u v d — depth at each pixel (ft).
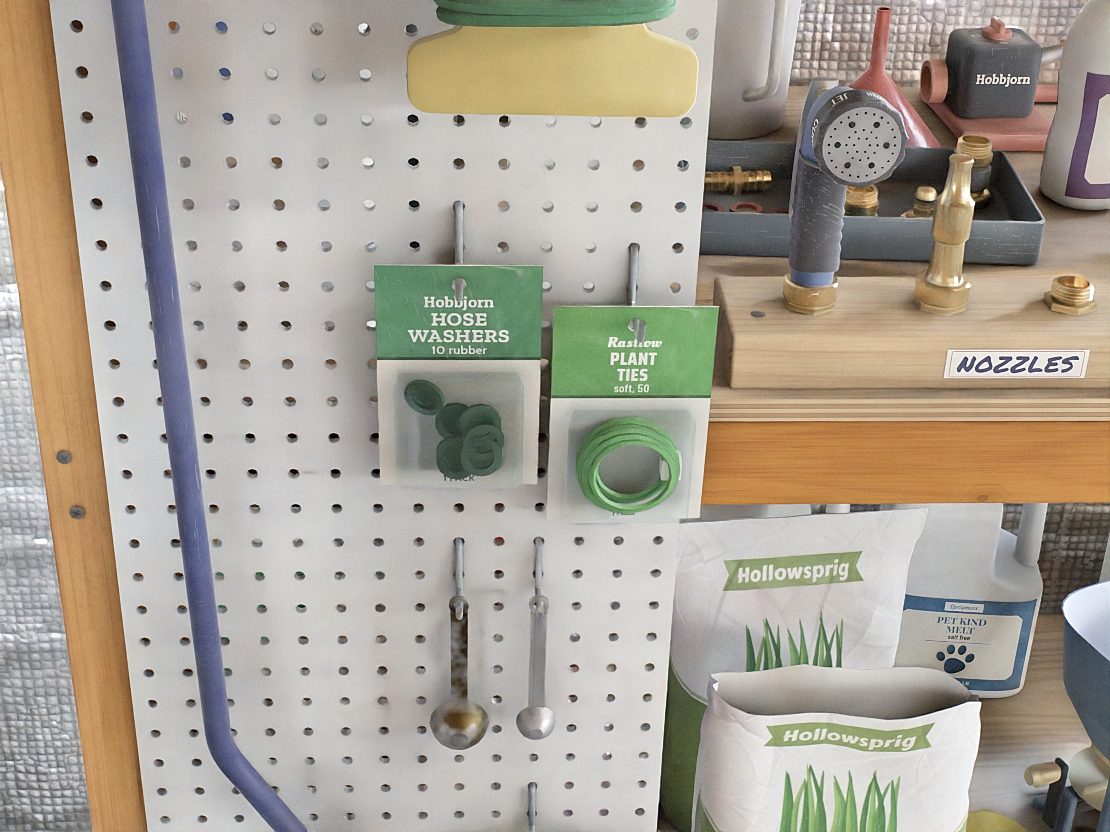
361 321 3.319
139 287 3.258
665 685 3.798
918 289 3.581
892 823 4.410
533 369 3.300
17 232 3.212
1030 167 4.693
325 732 3.808
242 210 3.193
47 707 6.539
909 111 4.627
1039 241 4.078
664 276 3.309
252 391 3.380
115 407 3.380
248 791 3.698
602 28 2.863
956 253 3.528
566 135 3.158
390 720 3.802
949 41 4.907
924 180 4.512
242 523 3.529
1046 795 5.367
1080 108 4.306
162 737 3.789
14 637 6.373
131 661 3.683
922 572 5.597
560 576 3.639
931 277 3.565
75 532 3.542
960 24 5.970
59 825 6.830
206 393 3.377
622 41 2.876
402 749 3.844
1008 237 4.068
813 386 3.526
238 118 3.106
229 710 3.763
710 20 3.067
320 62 3.064
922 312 3.581
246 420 3.411
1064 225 4.340
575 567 3.630
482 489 3.522
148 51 2.916
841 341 3.479
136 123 2.956
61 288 3.273
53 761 6.670
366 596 3.635
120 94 3.072
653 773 3.921
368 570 3.603
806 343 3.476
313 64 3.065
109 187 3.156
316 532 3.550
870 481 3.614
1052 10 5.967
